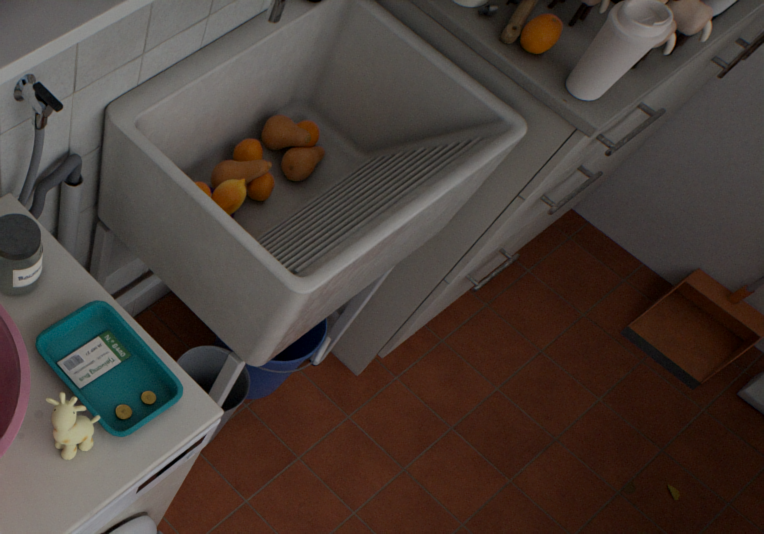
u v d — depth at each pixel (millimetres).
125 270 1883
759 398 2191
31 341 1128
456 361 2202
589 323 2288
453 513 2022
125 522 1358
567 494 2070
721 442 2169
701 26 1331
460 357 2209
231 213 1481
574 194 1595
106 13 781
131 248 1497
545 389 2190
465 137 1429
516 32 1349
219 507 1973
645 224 2319
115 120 1290
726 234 2184
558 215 2192
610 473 2105
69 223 1445
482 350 2223
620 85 1351
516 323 2268
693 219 2220
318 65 1581
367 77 1518
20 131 1206
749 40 1896
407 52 1430
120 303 1914
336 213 1405
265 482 2010
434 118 1462
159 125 1365
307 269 1238
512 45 1370
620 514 2061
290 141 1557
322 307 1364
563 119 1353
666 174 2203
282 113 1650
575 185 1869
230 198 1449
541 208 1771
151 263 1472
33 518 1025
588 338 2267
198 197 1243
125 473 1061
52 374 1110
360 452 2067
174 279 1442
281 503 1992
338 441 2074
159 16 1224
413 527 1997
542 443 2123
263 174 1501
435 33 1433
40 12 772
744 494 2113
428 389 2159
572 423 2156
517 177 1472
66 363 1114
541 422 2148
